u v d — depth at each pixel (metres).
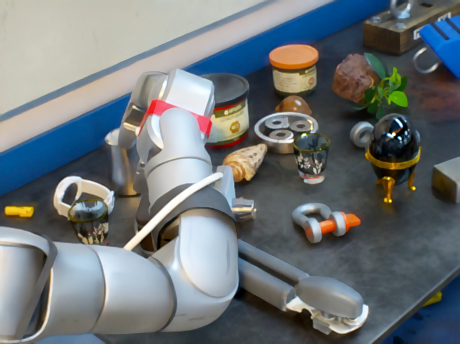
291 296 0.861
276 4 1.398
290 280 0.878
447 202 1.020
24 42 1.026
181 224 0.676
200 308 0.651
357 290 0.892
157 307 0.616
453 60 1.285
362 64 1.229
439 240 0.955
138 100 0.858
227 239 0.692
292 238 0.984
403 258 0.932
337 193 1.058
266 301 0.880
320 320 0.832
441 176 1.029
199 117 0.757
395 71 1.238
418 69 1.327
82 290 0.569
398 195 1.043
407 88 1.299
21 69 1.036
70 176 1.150
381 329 0.836
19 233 0.549
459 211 1.001
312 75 1.294
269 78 1.370
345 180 1.083
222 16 1.255
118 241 1.007
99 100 1.200
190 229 0.674
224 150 1.177
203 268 0.657
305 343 0.828
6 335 0.534
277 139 1.153
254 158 1.099
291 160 1.138
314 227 0.955
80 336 1.328
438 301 1.652
